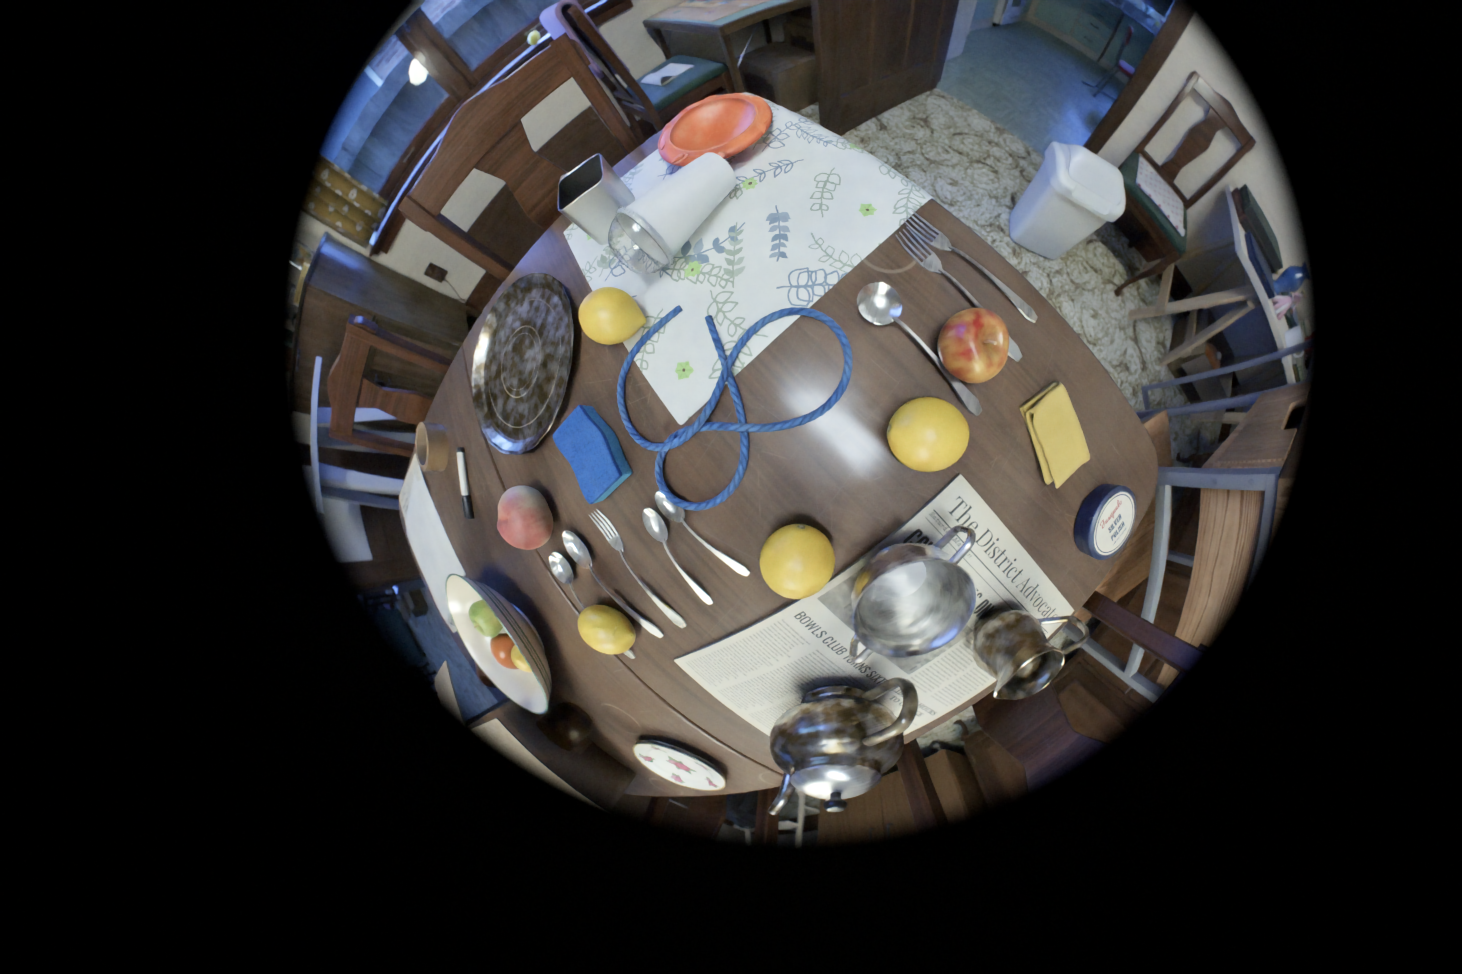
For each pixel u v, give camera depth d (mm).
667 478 291
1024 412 267
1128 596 505
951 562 172
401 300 695
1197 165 469
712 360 320
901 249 334
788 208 361
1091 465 243
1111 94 1474
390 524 472
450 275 1044
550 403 323
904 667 201
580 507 288
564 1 384
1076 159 644
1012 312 302
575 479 298
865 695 165
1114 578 365
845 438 287
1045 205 838
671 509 280
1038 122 1337
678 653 229
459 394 352
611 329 289
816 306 325
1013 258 1110
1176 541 466
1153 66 368
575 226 402
